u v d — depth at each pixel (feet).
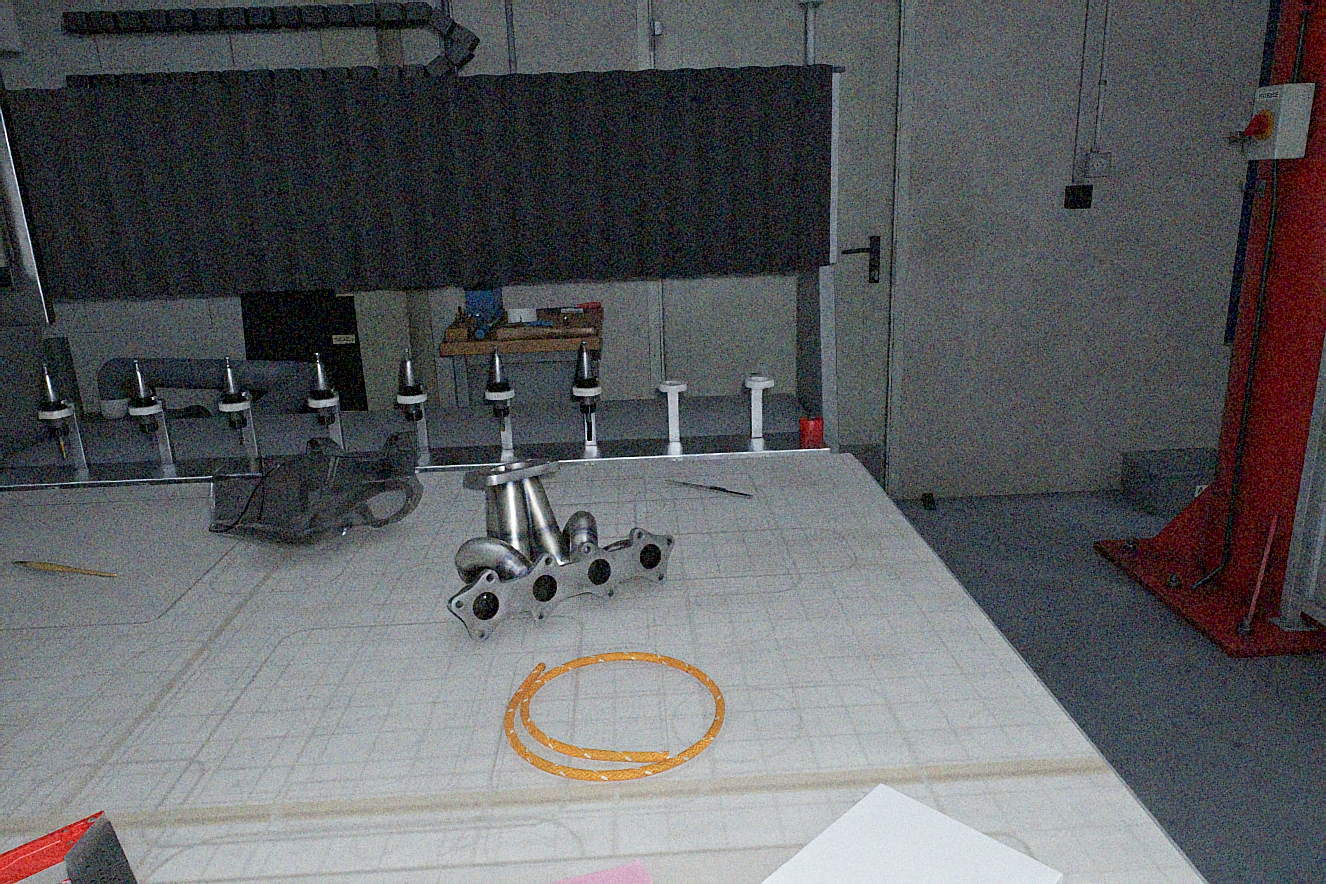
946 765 2.875
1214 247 12.014
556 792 2.812
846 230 11.740
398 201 7.069
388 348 11.403
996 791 2.748
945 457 12.654
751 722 3.135
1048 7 11.112
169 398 12.769
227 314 12.488
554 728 3.140
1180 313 12.239
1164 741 7.294
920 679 3.362
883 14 11.051
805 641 3.661
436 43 10.917
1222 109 11.535
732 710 3.209
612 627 3.829
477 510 5.245
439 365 12.812
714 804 2.734
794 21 11.027
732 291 11.890
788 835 2.596
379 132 6.931
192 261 7.194
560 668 3.463
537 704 3.287
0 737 3.200
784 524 4.879
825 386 7.401
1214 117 11.557
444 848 2.593
